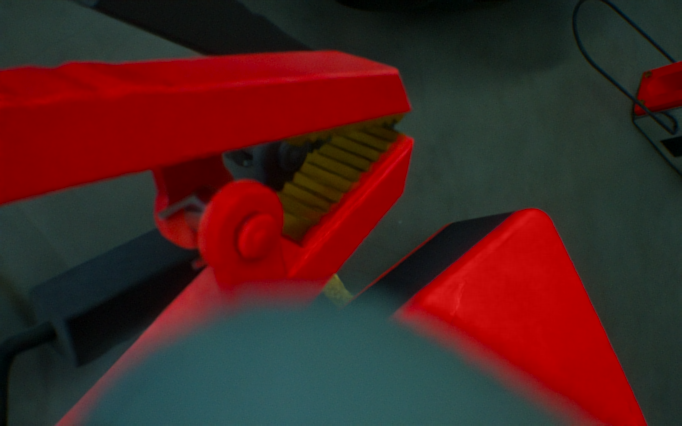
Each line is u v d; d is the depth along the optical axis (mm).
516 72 251
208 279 126
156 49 181
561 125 261
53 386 159
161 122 93
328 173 132
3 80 85
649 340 277
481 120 239
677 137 279
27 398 155
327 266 129
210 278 126
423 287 173
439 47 232
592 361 191
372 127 137
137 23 128
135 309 151
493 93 243
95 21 173
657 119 270
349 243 131
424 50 229
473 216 232
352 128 124
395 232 215
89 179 88
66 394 160
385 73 122
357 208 129
